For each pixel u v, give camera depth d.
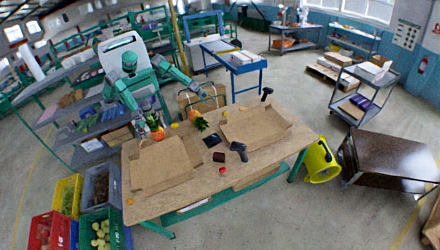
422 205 1.090
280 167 1.677
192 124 1.407
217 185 0.969
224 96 2.342
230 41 3.884
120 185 1.677
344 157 1.653
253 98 1.611
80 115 2.392
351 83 2.755
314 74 3.480
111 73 1.013
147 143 1.286
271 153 1.105
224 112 1.420
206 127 1.362
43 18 16.586
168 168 1.085
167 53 3.135
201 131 1.265
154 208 0.879
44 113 1.541
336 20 4.112
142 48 1.374
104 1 20.717
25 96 1.107
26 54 1.044
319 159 1.461
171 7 2.757
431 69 2.028
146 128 2.221
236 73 2.235
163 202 0.906
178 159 1.137
